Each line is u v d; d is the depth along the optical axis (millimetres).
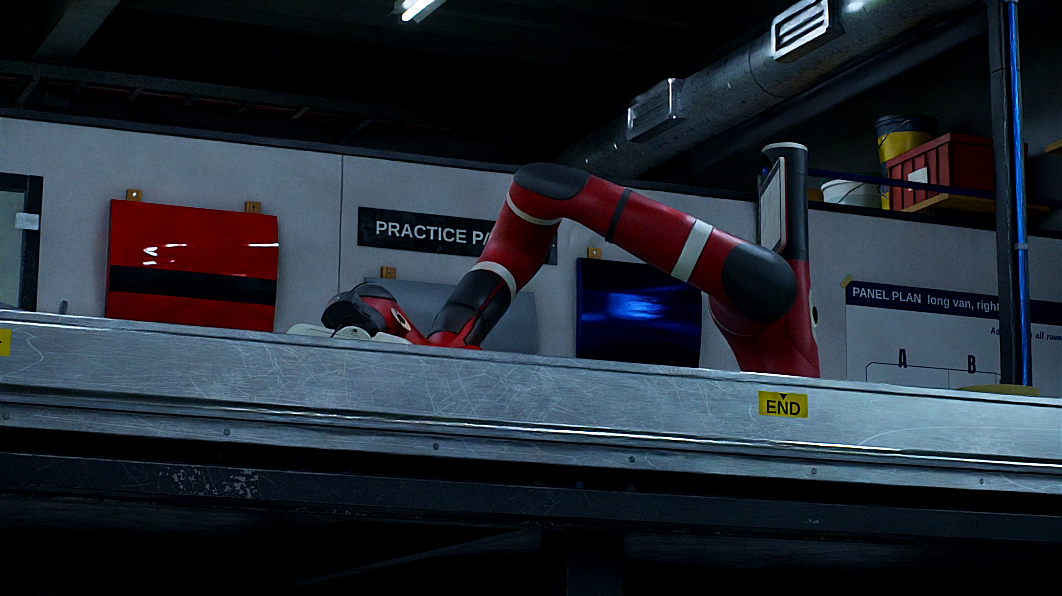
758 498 2880
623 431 2830
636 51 11069
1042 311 7437
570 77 11364
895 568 4530
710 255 3999
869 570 4573
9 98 10249
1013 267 4973
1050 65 7982
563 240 6813
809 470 2939
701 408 2920
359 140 10870
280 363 2715
